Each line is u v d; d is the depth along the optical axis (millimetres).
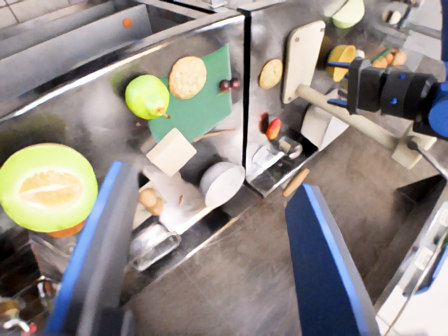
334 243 76
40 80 590
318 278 78
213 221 868
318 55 754
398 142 566
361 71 424
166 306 715
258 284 745
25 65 542
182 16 556
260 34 527
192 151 589
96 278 53
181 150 559
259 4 497
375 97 419
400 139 557
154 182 608
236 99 621
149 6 644
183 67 436
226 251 820
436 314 636
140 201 559
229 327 671
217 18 446
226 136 695
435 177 758
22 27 689
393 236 805
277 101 762
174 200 719
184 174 673
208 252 820
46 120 336
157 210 595
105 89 375
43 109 323
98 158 449
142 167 547
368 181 960
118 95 399
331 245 75
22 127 316
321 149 1005
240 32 486
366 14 798
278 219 883
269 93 705
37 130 335
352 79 444
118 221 69
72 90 338
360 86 440
